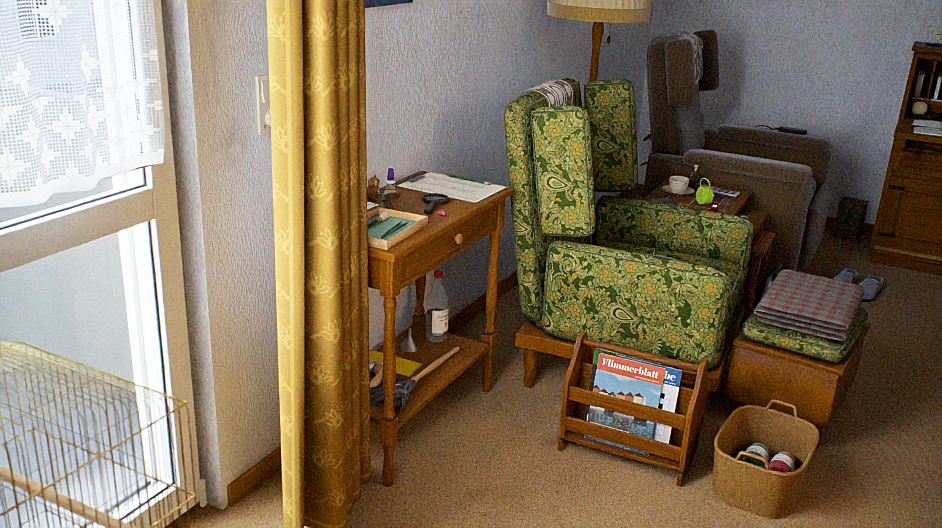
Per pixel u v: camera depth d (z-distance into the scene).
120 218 2.003
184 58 2.047
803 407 2.871
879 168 4.888
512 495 2.618
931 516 2.609
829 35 4.800
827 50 4.828
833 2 4.742
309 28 1.910
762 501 2.548
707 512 2.582
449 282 3.510
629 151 3.388
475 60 3.315
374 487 2.626
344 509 2.347
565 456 2.820
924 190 4.365
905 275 4.453
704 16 5.072
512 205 3.016
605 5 3.467
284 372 2.138
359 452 2.451
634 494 2.648
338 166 2.026
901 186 4.408
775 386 2.904
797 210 3.848
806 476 2.774
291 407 2.164
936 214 4.374
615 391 2.778
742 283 3.198
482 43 3.337
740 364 2.951
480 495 2.612
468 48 3.245
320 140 1.972
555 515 2.539
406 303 3.224
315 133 1.977
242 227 2.324
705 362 2.664
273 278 2.488
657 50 4.045
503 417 3.025
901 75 4.698
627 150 3.388
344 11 1.950
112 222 1.985
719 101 5.180
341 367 2.197
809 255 4.013
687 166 4.017
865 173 4.930
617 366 2.771
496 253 2.982
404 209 2.667
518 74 3.689
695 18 5.099
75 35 1.731
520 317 3.788
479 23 3.282
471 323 3.712
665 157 4.071
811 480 2.755
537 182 2.937
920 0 4.552
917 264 4.503
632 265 2.879
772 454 2.840
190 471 2.402
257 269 2.416
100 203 1.946
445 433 2.916
